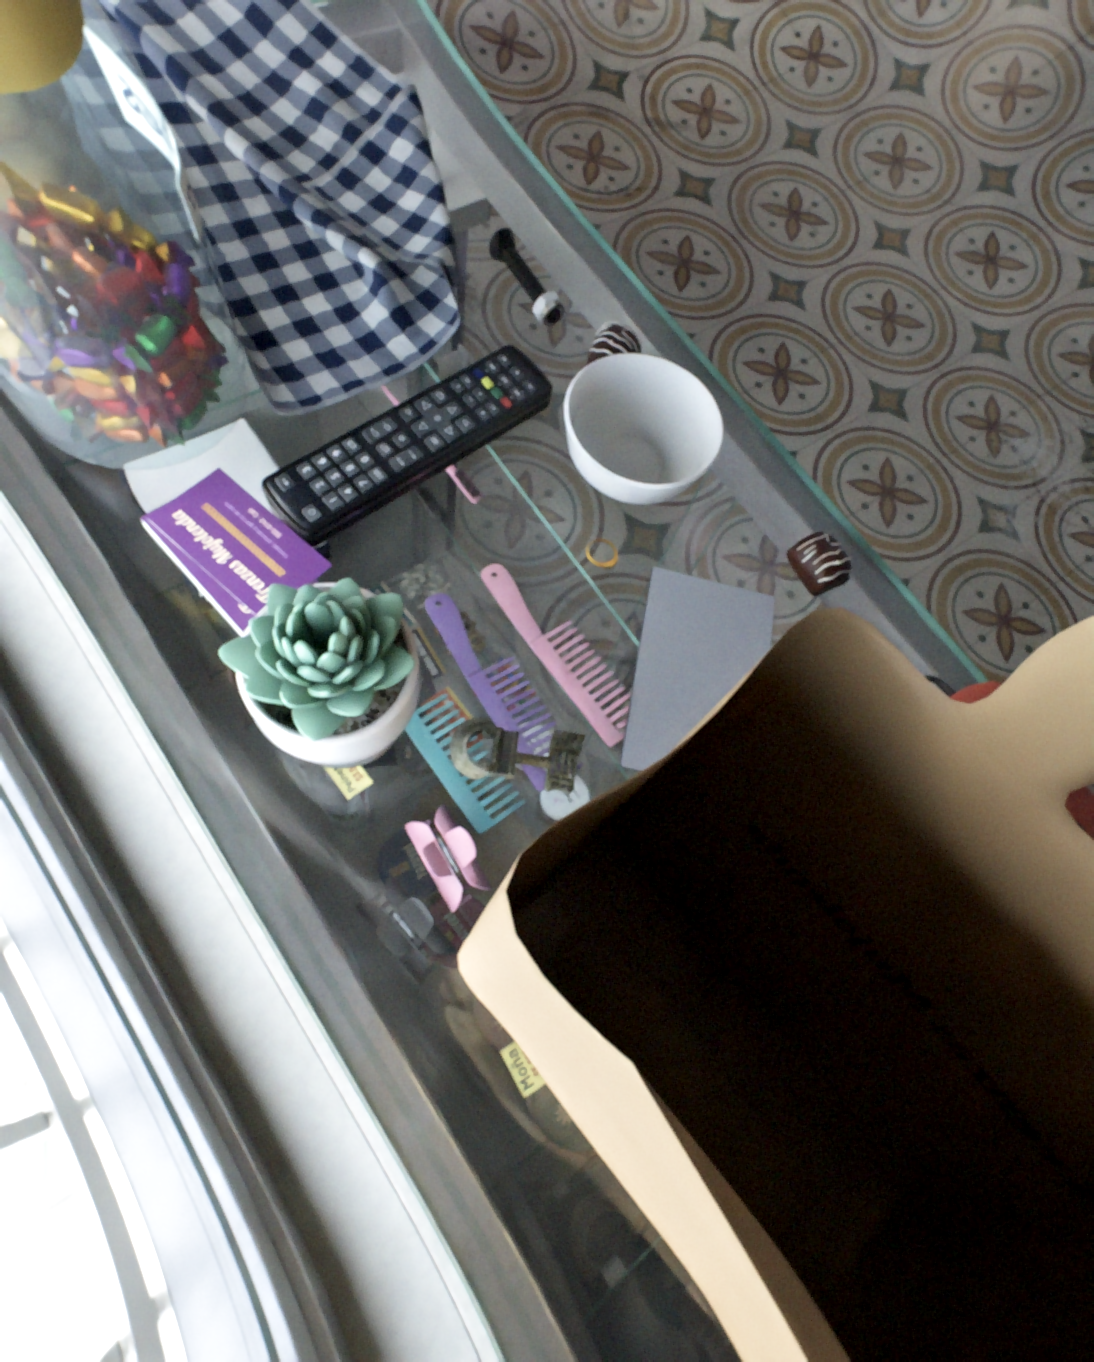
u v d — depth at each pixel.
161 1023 0.481
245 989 0.522
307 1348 0.436
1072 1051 0.219
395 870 0.854
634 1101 0.168
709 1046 0.388
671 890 0.395
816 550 0.482
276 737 0.349
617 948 0.396
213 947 0.528
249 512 0.436
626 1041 0.382
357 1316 0.473
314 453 0.449
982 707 0.166
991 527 1.840
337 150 0.558
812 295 2.019
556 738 0.408
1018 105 2.362
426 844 0.651
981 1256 0.325
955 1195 0.341
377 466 0.451
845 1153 0.383
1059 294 2.155
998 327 2.084
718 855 0.321
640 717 0.439
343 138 0.560
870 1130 0.377
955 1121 0.296
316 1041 0.518
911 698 0.182
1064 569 1.830
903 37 2.390
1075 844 0.172
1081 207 2.267
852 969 0.292
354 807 0.813
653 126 2.141
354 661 0.337
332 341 0.501
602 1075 0.190
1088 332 2.119
